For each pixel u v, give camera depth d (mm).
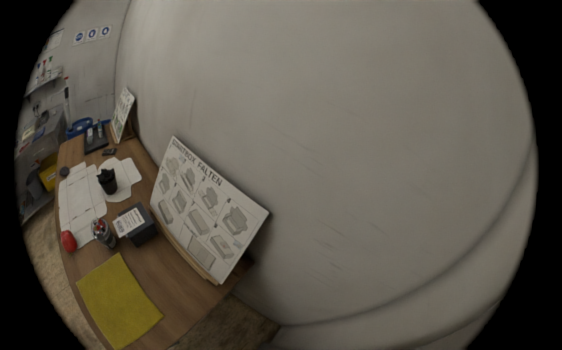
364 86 201
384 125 206
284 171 331
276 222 400
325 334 426
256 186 388
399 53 150
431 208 195
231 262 390
